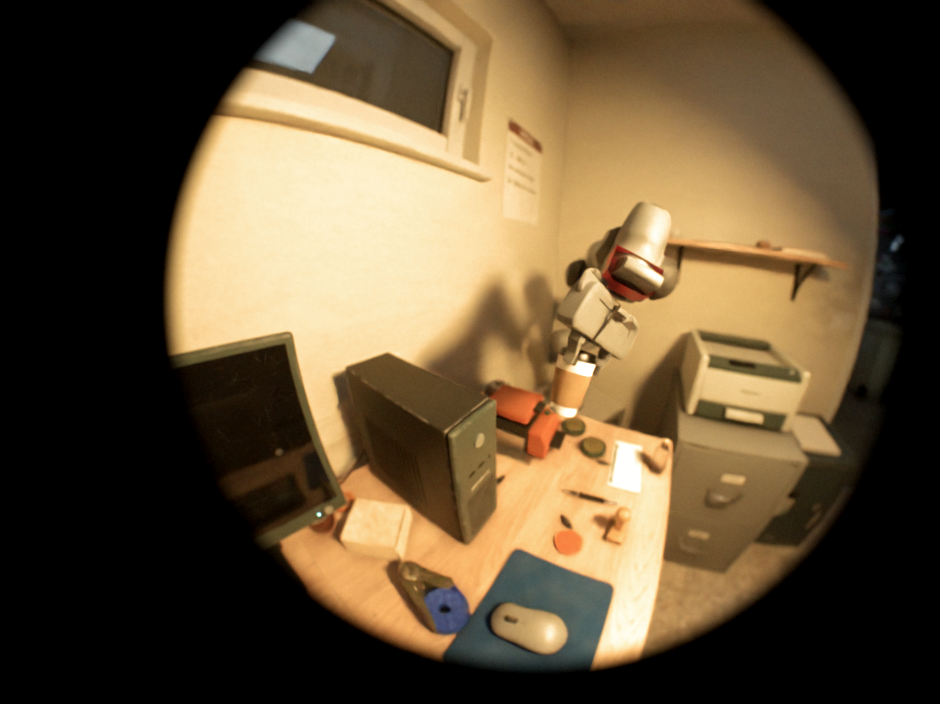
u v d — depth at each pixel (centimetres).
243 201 26.2
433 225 66.9
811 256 71.0
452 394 37.0
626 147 120.2
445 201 69.1
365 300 52.1
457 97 69.0
